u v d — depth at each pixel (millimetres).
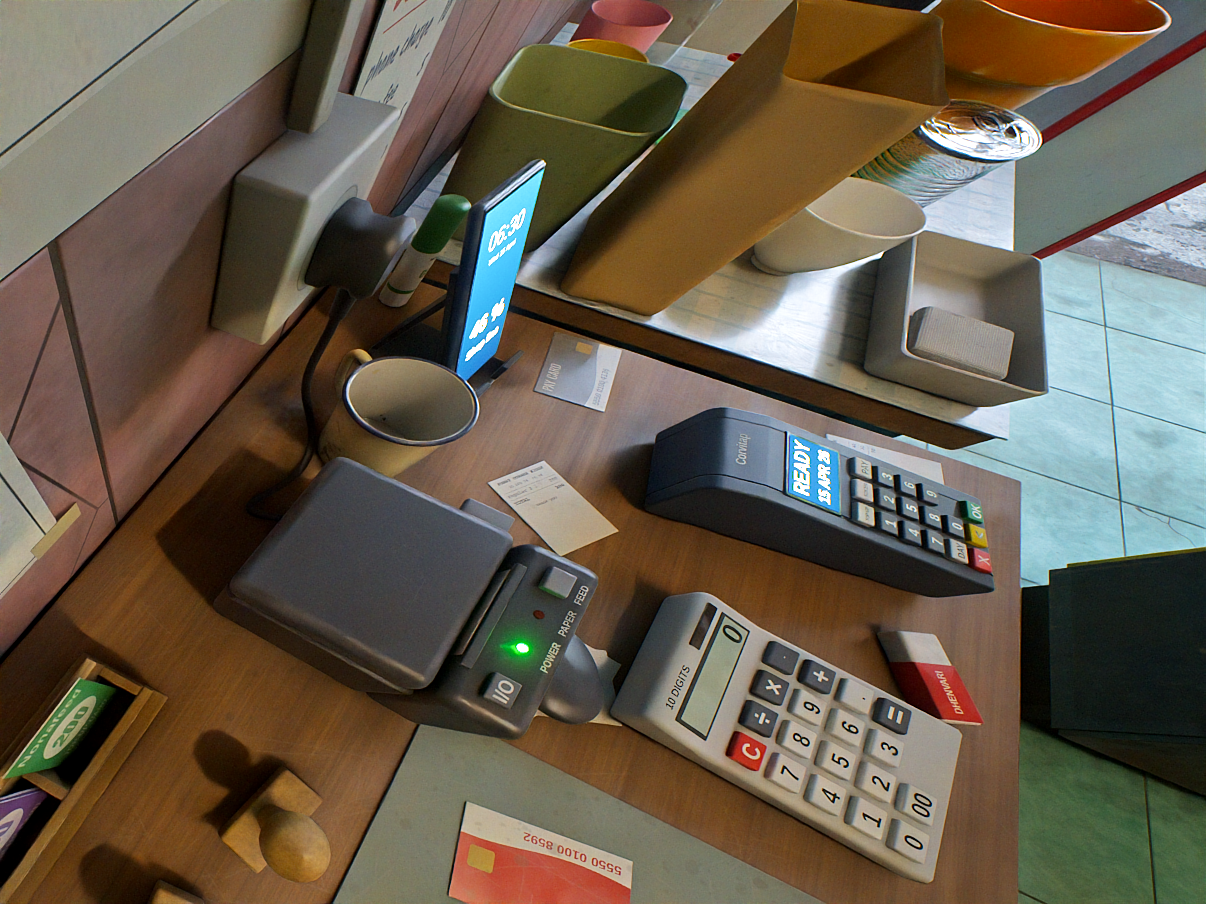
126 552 336
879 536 298
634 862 260
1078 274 1524
